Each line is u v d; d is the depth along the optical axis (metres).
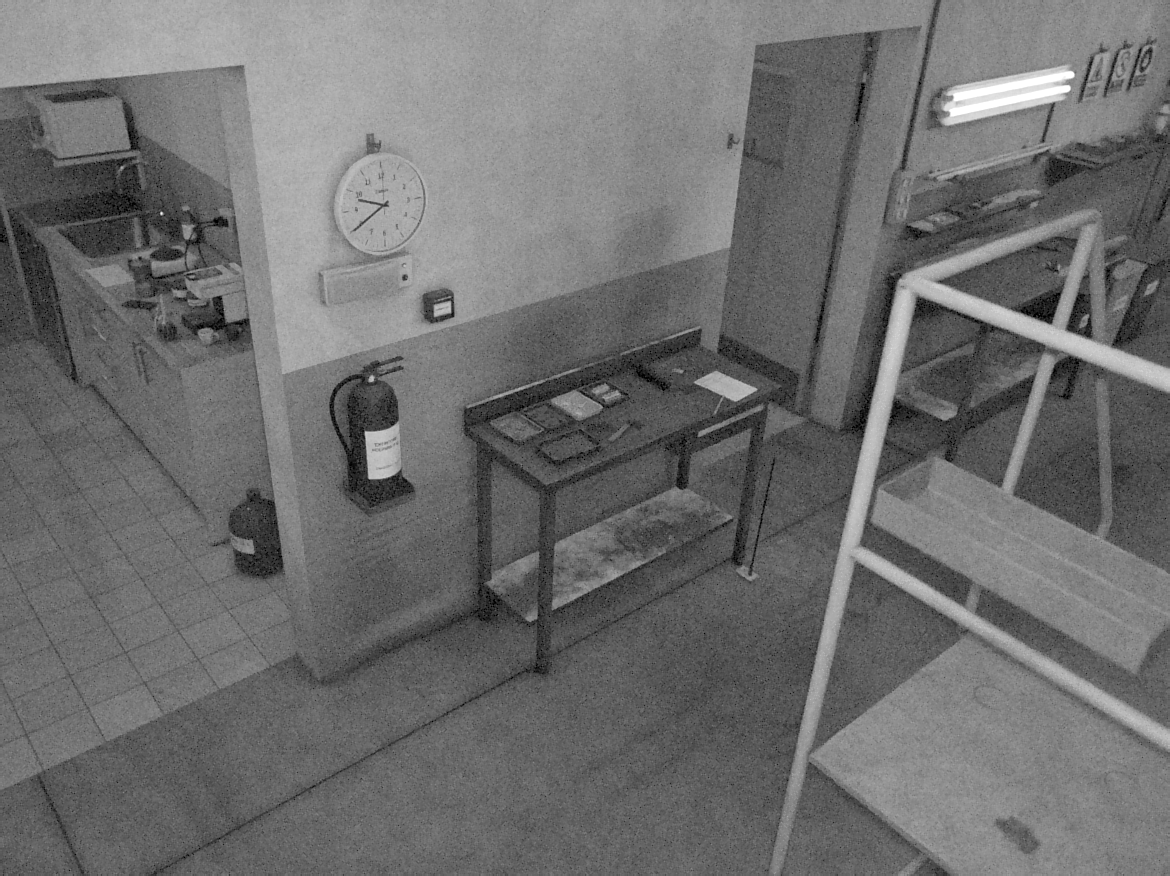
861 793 1.926
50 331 5.563
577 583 3.981
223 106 2.772
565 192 3.481
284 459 3.268
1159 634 1.219
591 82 3.351
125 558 4.289
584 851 3.165
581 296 3.748
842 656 3.985
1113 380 6.227
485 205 3.280
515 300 3.541
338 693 3.686
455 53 2.973
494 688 3.745
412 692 3.708
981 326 4.840
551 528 3.476
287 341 3.013
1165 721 3.767
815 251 5.205
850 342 5.247
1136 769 2.010
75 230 5.085
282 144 2.744
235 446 4.256
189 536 4.441
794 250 5.315
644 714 3.671
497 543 4.029
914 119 4.657
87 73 2.361
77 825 3.156
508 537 4.057
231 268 4.167
